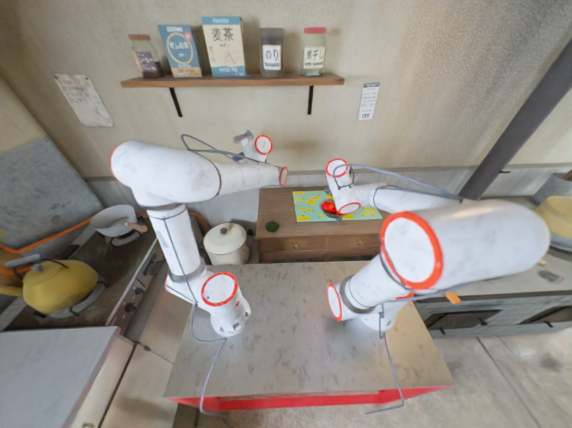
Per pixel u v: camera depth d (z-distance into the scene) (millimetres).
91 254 913
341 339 694
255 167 588
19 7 692
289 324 732
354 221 1011
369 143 1094
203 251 1506
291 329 719
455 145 1129
